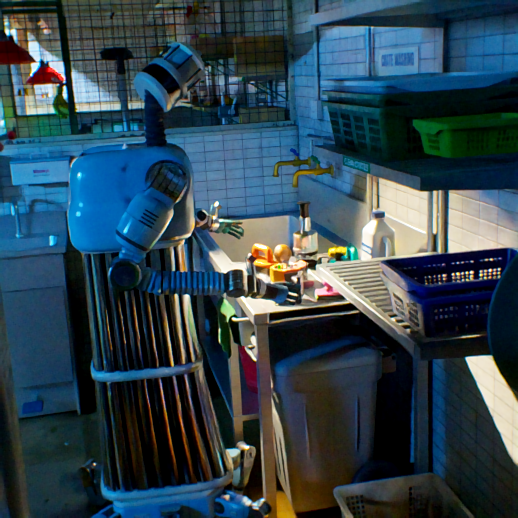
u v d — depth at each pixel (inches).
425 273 74.39
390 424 120.36
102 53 203.35
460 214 89.86
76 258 151.29
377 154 73.33
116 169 85.22
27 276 136.34
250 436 133.76
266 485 100.22
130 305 90.09
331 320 117.17
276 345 107.66
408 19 87.08
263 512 94.16
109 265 84.72
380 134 71.06
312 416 104.40
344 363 102.59
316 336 109.88
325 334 110.51
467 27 84.05
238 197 155.79
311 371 101.77
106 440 94.59
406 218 105.55
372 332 123.99
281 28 160.19
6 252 133.48
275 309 95.14
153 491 95.84
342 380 103.28
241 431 122.54
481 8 78.03
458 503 92.34
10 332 137.46
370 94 70.02
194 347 93.99
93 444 134.20
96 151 93.46
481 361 88.64
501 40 77.63
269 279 109.28
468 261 75.03
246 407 124.80
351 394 104.78
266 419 98.07
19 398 143.46
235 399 121.05
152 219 81.58
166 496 96.09
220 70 235.79
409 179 62.74
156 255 89.18
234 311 99.35
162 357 92.42
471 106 70.39
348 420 105.89
